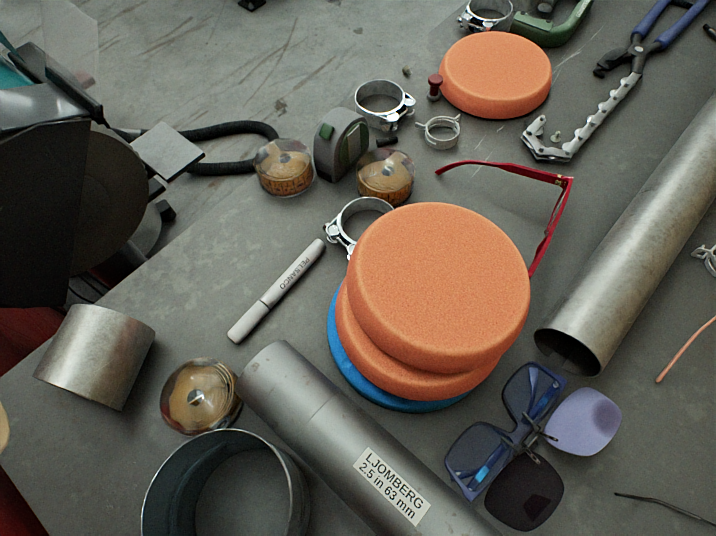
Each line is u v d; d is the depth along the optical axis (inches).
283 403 14.55
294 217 20.88
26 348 32.48
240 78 78.68
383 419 16.46
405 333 12.81
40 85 17.97
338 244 20.02
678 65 24.91
